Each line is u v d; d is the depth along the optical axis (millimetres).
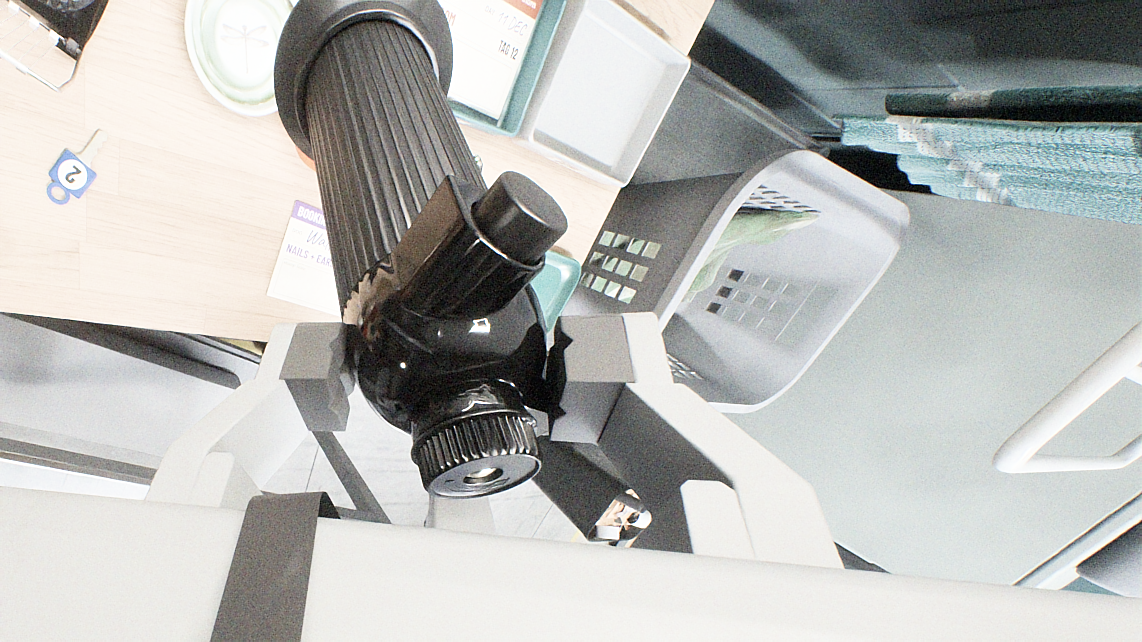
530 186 69
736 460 59
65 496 72
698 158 810
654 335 74
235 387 1188
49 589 61
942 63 638
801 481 56
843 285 813
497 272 69
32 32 307
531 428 80
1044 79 603
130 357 1037
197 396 1146
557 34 446
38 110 356
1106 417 739
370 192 96
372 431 1849
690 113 756
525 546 52
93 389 1046
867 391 974
